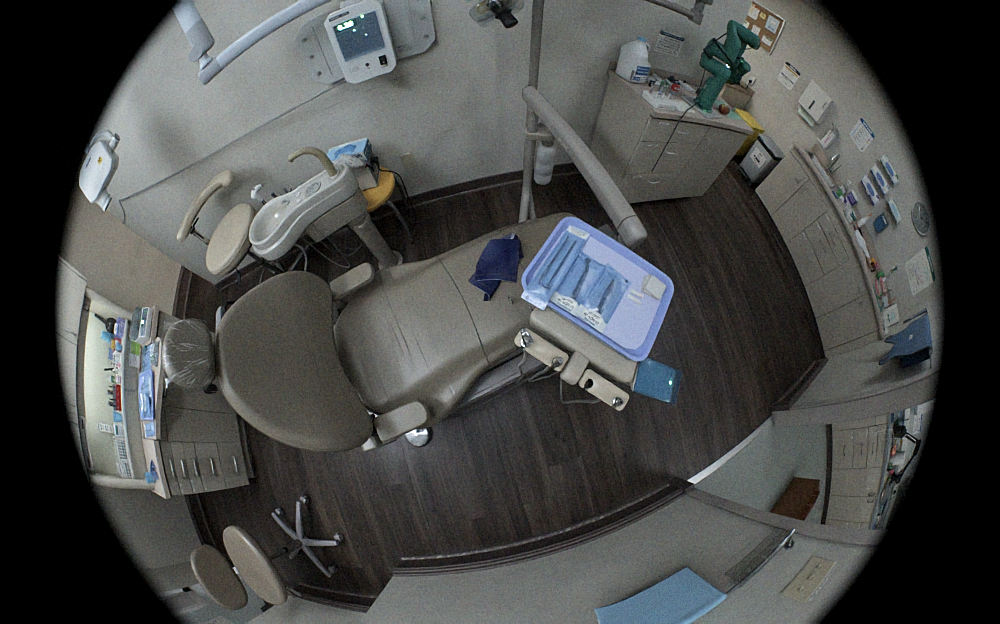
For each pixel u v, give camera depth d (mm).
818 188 982
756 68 1146
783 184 1363
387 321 982
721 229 1700
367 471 1243
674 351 1423
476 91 1076
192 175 688
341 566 1017
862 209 670
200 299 1593
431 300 973
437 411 913
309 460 1242
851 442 701
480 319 932
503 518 1172
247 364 510
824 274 1159
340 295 955
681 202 1767
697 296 1526
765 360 1369
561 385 1299
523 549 1045
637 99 951
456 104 1123
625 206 656
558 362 559
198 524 800
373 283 1070
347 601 845
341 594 909
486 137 1383
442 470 1257
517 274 971
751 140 1681
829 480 862
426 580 868
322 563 1007
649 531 855
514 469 1257
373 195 1238
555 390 1379
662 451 1249
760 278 1569
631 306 615
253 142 809
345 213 1027
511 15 521
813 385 1060
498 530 1149
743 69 672
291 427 532
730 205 1789
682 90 1002
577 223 674
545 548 989
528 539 1118
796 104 945
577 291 609
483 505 1197
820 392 905
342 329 962
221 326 479
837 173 846
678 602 333
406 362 934
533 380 1313
